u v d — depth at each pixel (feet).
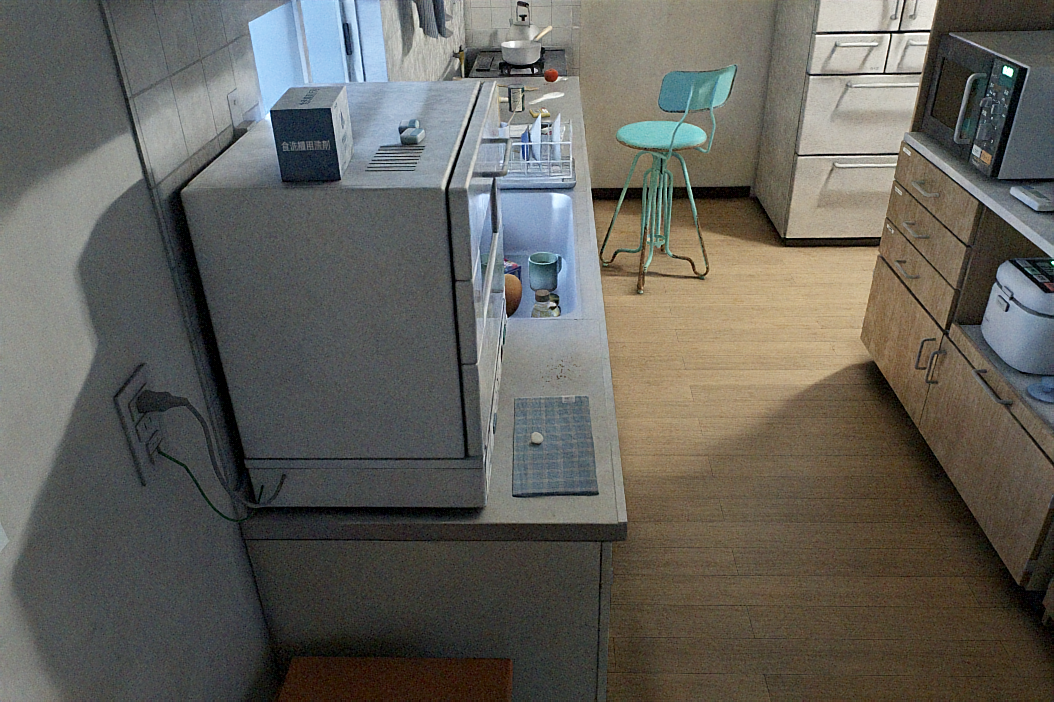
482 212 3.981
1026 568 6.807
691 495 8.493
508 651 4.601
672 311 11.967
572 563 4.244
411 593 4.392
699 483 8.654
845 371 10.463
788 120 13.464
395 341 3.685
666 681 6.577
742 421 9.588
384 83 4.930
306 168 3.381
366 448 3.996
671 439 9.323
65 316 2.723
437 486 4.103
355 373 3.778
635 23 14.419
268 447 4.012
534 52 12.810
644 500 8.444
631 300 12.298
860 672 6.605
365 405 3.867
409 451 3.997
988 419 7.395
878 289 9.914
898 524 8.053
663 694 6.475
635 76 14.875
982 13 8.505
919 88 8.921
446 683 4.216
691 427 9.511
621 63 14.768
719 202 15.717
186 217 3.418
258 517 4.199
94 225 2.897
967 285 7.949
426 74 10.231
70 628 2.743
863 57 12.200
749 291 12.459
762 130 15.167
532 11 14.360
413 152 3.711
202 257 3.504
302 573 4.343
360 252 3.469
